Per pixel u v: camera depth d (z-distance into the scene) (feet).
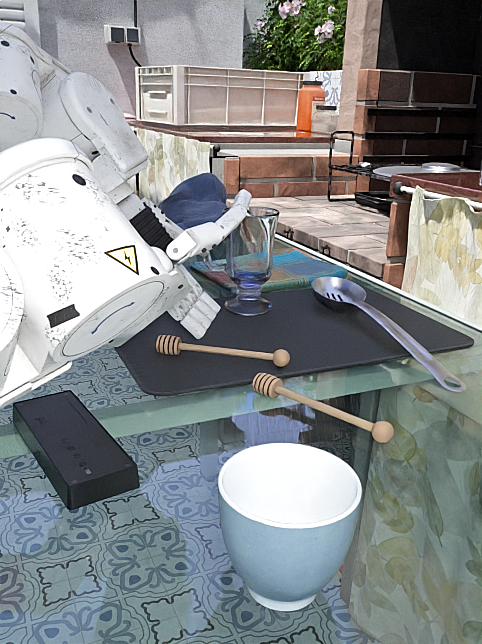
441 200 3.076
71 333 0.999
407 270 3.438
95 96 2.095
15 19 9.685
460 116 6.694
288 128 8.529
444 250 3.142
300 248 4.335
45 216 0.996
